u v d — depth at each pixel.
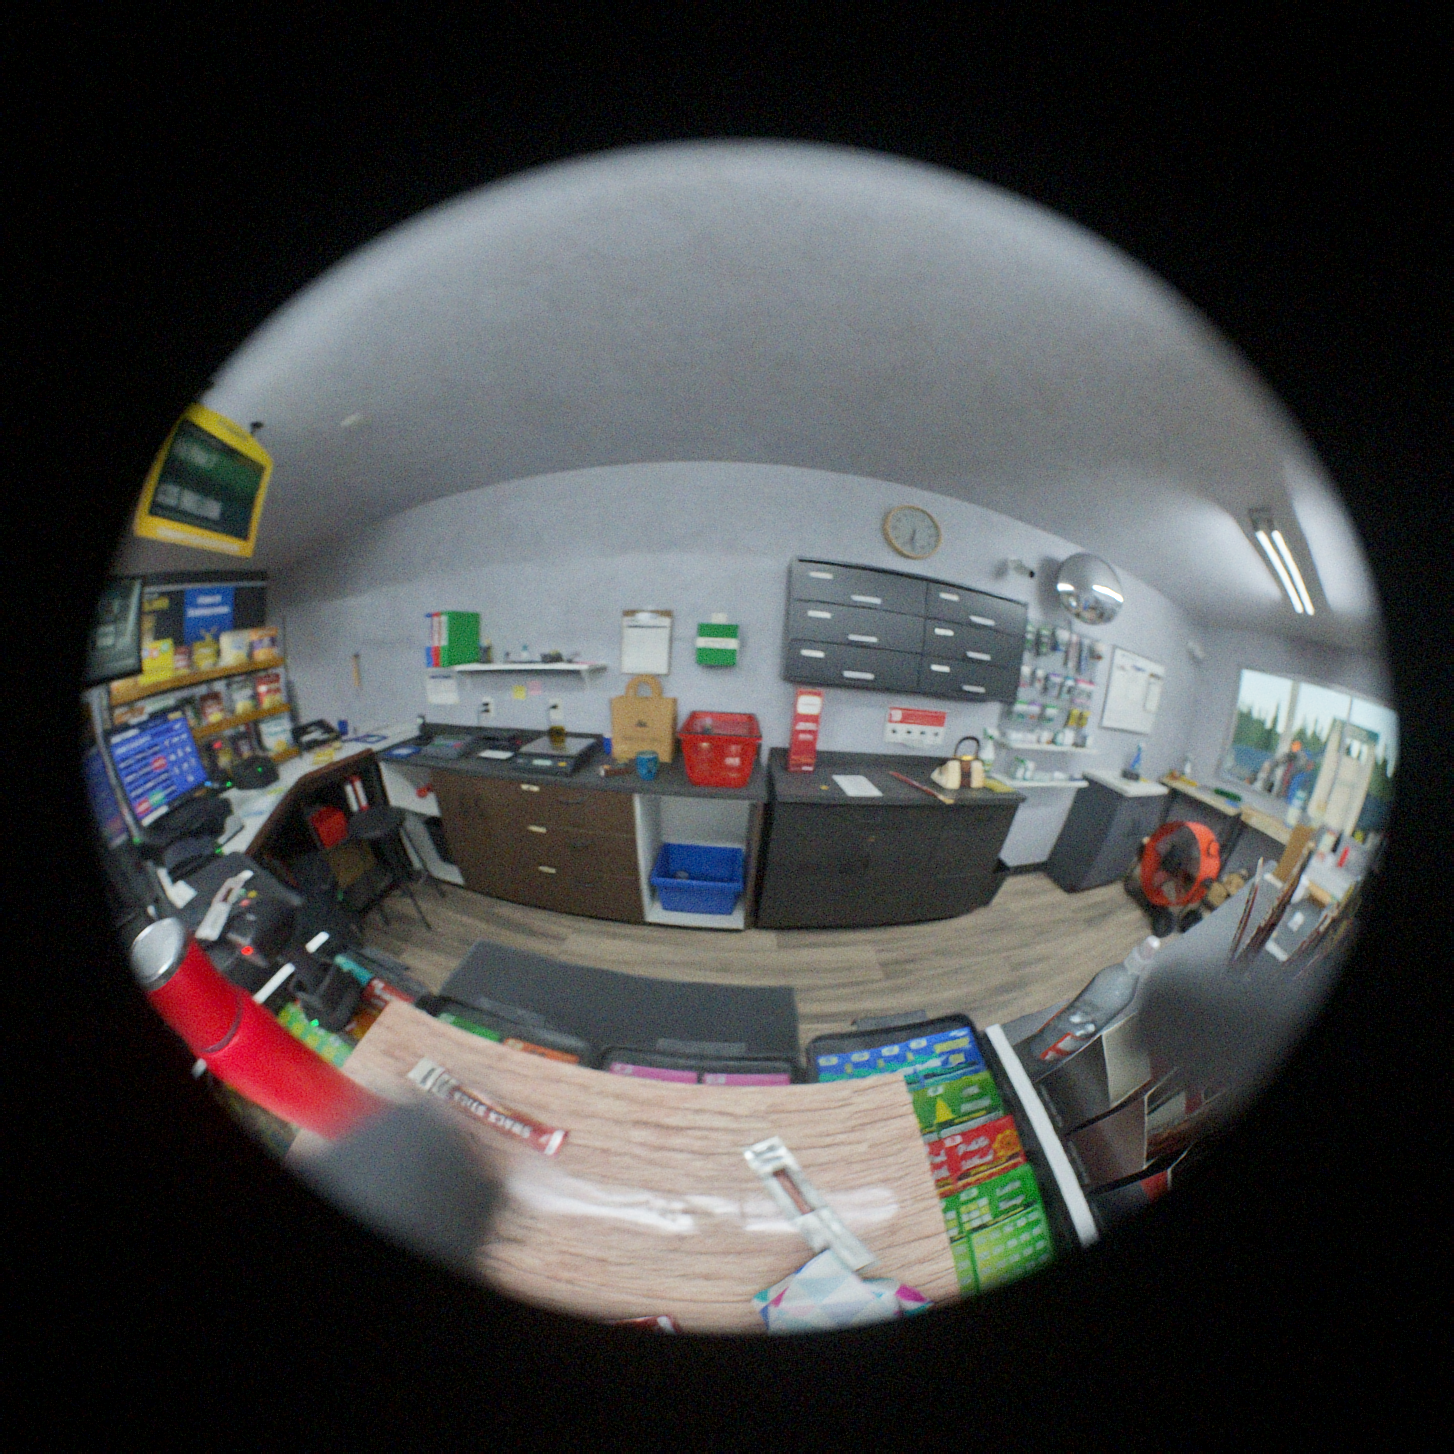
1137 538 0.933
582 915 1.615
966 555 1.439
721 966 1.399
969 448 0.873
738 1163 0.157
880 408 0.777
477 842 1.423
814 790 1.375
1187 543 0.688
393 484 0.956
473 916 1.422
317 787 0.933
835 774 1.566
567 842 1.358
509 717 1.699
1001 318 0.231
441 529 1.364
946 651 1.404
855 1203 0.097
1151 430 0.297
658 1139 0.179
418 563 1.415
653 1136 0.182
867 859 1.457
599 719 1.703
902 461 1.115
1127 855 1.573
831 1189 0.119
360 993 0.220
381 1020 0.206
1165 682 1.583
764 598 1.535
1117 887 1.644
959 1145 0.150
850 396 0.742
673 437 1.095
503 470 1.178
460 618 1.380
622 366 0.611
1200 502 0.404
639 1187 0.117
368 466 0.714
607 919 1.617
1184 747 1.747
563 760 1.359
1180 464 0.328
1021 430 0.646
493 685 1.646
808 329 0.455
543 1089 0.211
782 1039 1.008
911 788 1.433
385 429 0.542
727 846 1.905
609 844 1.401
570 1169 0.121
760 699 1.674
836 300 0.331
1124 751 1.754
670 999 1.180
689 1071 0.304
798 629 1.389
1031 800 1.851
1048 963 1.191
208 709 0.430
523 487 1.329
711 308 0.390
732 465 1.334
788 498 1.387
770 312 0.401
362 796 1.251
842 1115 0.211
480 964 1.135
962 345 0.377
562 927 1.508
